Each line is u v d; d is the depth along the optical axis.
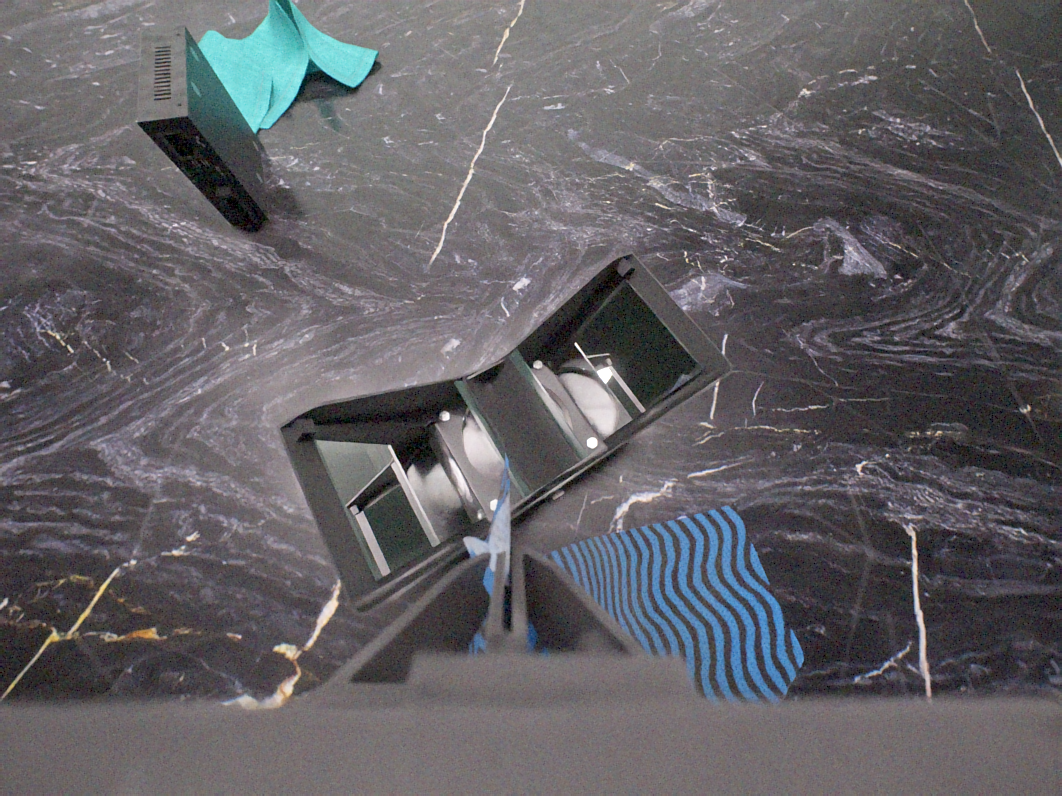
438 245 0.257
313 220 0.257
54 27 0.315
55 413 0.195
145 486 0.186
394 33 0.349
